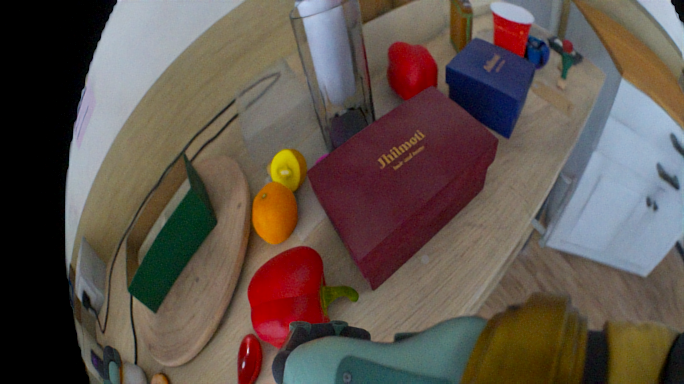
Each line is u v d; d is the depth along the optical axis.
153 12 0.229
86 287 0.207
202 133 0.463
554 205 1.027
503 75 0.319
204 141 0.445
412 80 0.342
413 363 0.074
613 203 0.736
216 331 0.258
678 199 0.511
